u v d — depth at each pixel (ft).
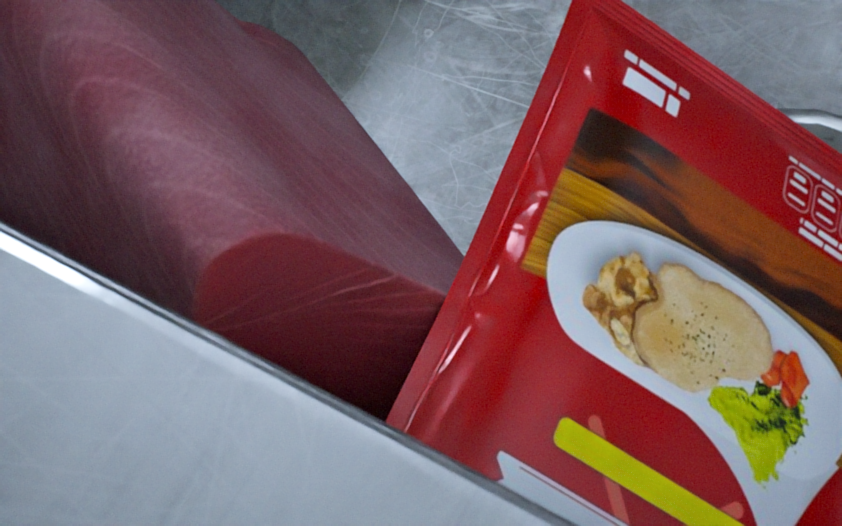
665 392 1.626
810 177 1.778
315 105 1.724
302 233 1.418
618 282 1.629
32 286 0.928
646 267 1.646
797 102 1.944
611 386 1.601
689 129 1.707
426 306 1.573
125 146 1.442
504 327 1.576
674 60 1.749
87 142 1.482
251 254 1.403
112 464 0.889
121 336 0.918
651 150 1.678
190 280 1.413
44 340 0.916
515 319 1.580
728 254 1.692
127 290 0.938
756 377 1.676
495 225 1.616
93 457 0.890
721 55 1.967
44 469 0.887
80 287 0.929
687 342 1.649
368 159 1.721
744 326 1.682
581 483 1.565
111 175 1.467
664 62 1.737
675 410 1.627
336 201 1.542
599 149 1.659
